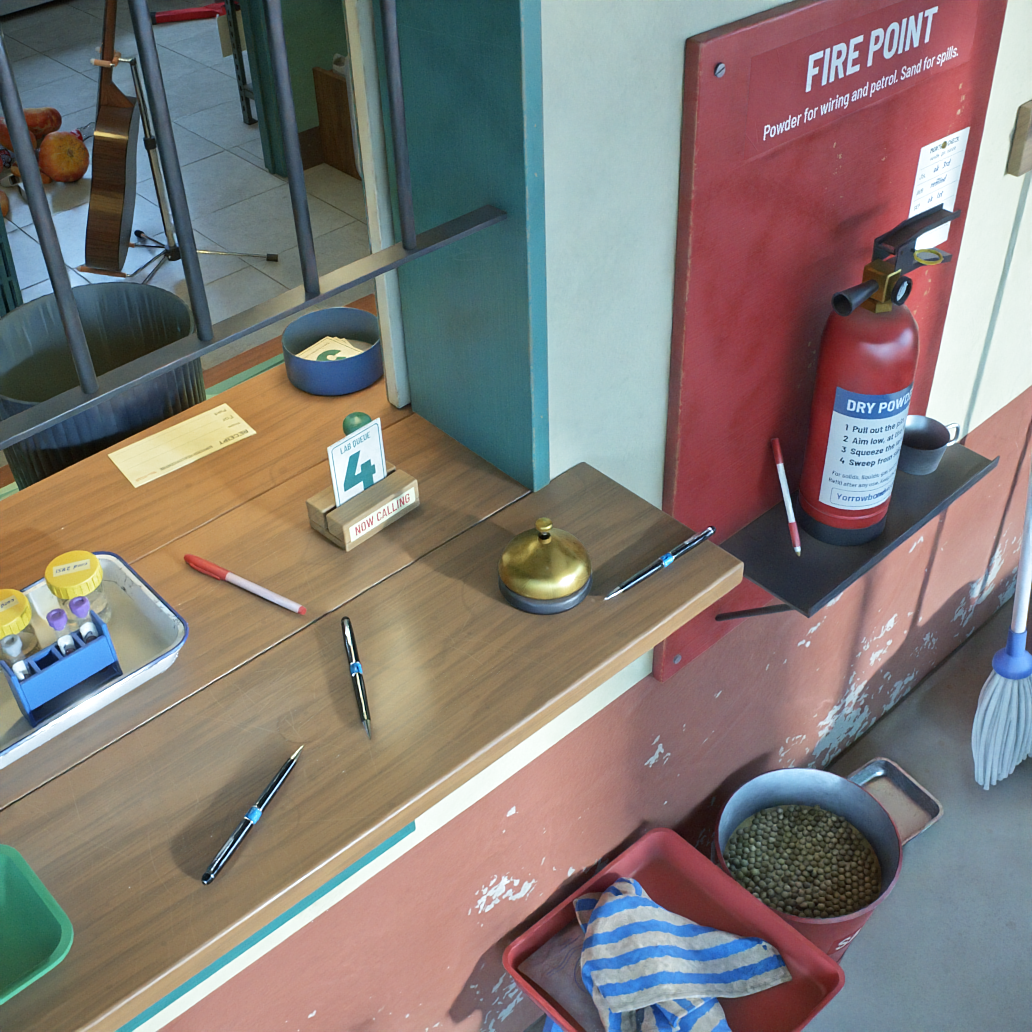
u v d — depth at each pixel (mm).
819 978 1609
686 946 1632
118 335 1505
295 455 1260
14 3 5665
